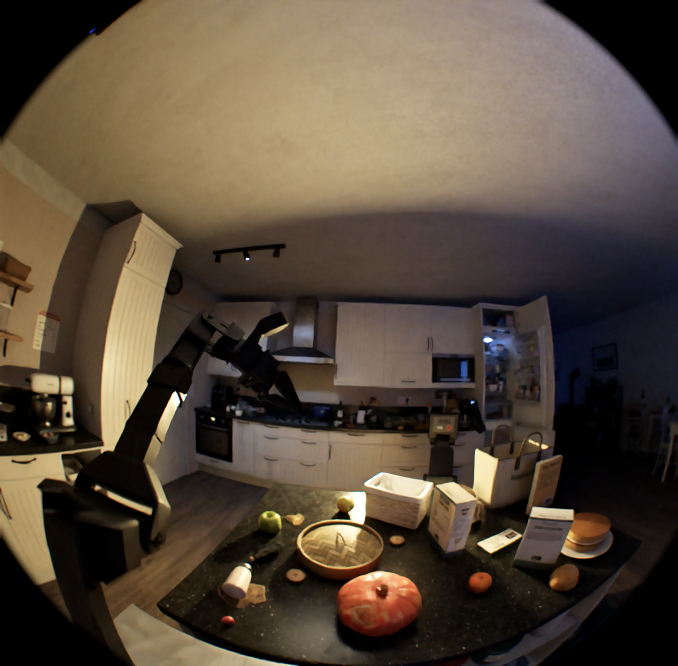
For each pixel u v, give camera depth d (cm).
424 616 22.5
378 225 155.4
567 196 80.8
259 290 295.7
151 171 86.5
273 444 244.5
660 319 116.3
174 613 14.3
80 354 96.2
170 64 28.9
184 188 108.6
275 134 81.6
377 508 70.2
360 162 100.3
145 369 129.3
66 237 78.1
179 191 110.1
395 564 43.5
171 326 221.2
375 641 17.1
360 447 236.6
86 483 9.8
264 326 37.5
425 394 297.9
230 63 39.5
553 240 126.4
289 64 45.3
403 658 11.4
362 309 288.8
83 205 84.8
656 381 119.8
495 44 21.0
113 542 5.6
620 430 185.5
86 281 106.7
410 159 94.2
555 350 424.0
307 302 310.2
